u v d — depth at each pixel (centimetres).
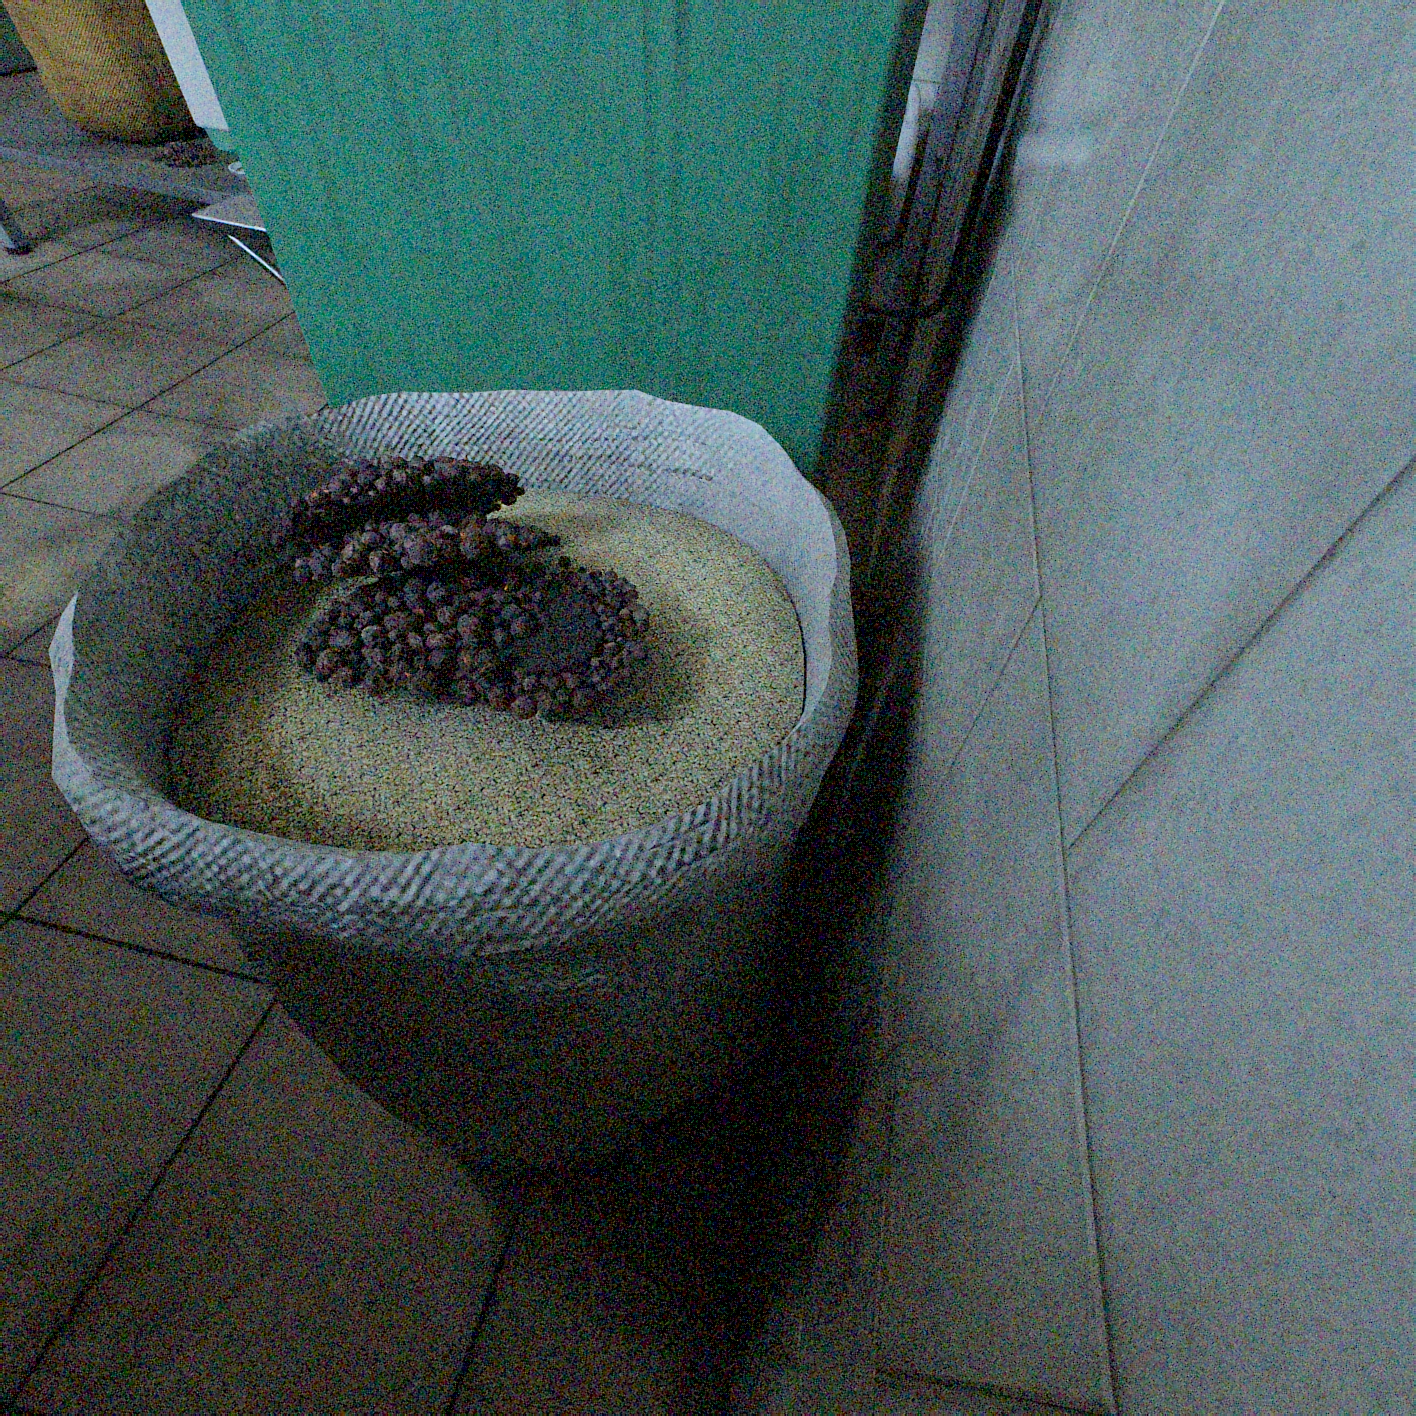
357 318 55.1
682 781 36.3
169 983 71.9
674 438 47.9
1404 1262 7.3
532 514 50.2
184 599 38.5
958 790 28.4
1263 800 10.6
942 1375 17.5
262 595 43.9
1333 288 12.0
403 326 54.7
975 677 29.7
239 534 41.9
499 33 40.8
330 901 25.1
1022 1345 14.1
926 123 164.6
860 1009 38.2
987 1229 16.7
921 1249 20.8
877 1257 24.8
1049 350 29.9
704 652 42.3
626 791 35.7
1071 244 30.4
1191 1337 9.8
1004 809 22.3
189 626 39.0
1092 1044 13.9
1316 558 10.9
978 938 22.0
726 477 47.7
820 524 40.6
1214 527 13.8
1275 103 15.6
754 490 46.4
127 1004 70.5
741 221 44.5
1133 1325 11.0
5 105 245.7
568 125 43.1
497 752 36.7
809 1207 39.5
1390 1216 7.5
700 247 46.1
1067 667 19.7
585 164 44.3
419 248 50.3
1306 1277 8.3
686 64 39.8
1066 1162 13.9
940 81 159.2
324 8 42.1
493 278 50.6
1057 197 35.5
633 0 38.5
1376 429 10.2
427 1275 58.8
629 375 53.4
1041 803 19.4
